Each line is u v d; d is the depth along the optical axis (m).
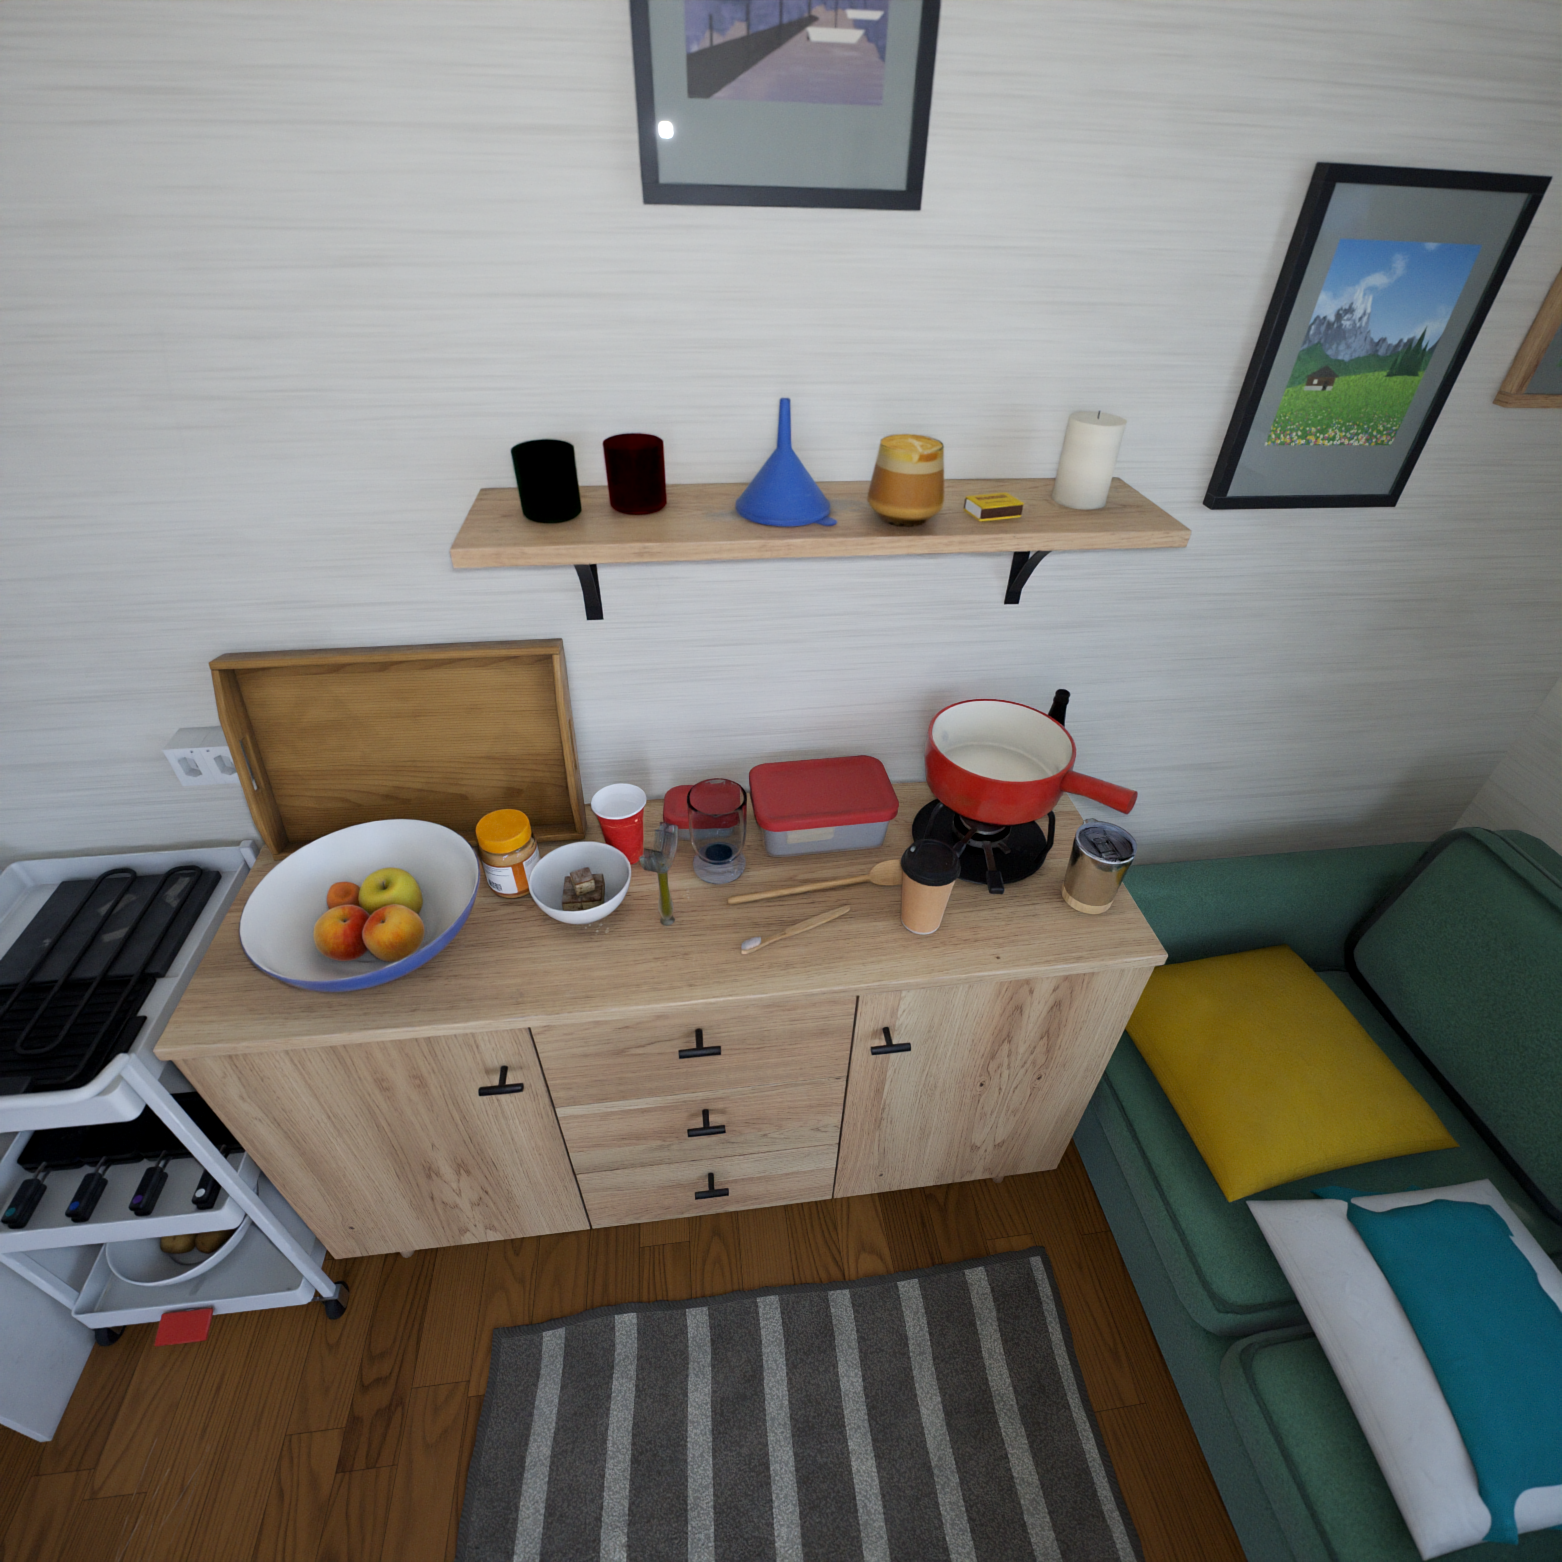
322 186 0.807
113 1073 0.917
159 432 0.923
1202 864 1.508
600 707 1.237
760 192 0.839
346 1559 1.179
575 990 1.042
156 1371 1.353
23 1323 1.240
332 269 0.851
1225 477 1.110
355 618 1.095
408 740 1.181
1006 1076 1.273
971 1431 1.321
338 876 1.125
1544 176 0.924
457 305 0.888
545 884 1.140
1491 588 1.325
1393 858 1.533
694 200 0.836
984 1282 1.499
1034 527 0.953
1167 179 0.903
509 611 1.120
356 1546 1.191
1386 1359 0.979
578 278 0.888
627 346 0.936
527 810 1.256
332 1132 1.120
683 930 1.126
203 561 1.020
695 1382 1.364
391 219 0.832
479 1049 1.046
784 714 1.291
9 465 0.921
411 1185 1.237
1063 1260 1.539
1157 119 0.866
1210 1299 1.133
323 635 1.104
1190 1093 1.266
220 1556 1.175
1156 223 0.929
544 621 1.136
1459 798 1.652
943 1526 1.225
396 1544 1.194
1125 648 1.301
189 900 1.229
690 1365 1.382
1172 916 1.467
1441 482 1.190
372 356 0.906
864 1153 1.369
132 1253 1.356
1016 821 1.127
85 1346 1.360
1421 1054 1.399
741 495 0.965
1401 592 1.306
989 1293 1.483
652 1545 1.198
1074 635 1.272
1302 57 0.847
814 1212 1.599
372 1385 1.351
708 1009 1.047
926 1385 1.369
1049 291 0.960
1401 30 0.843
